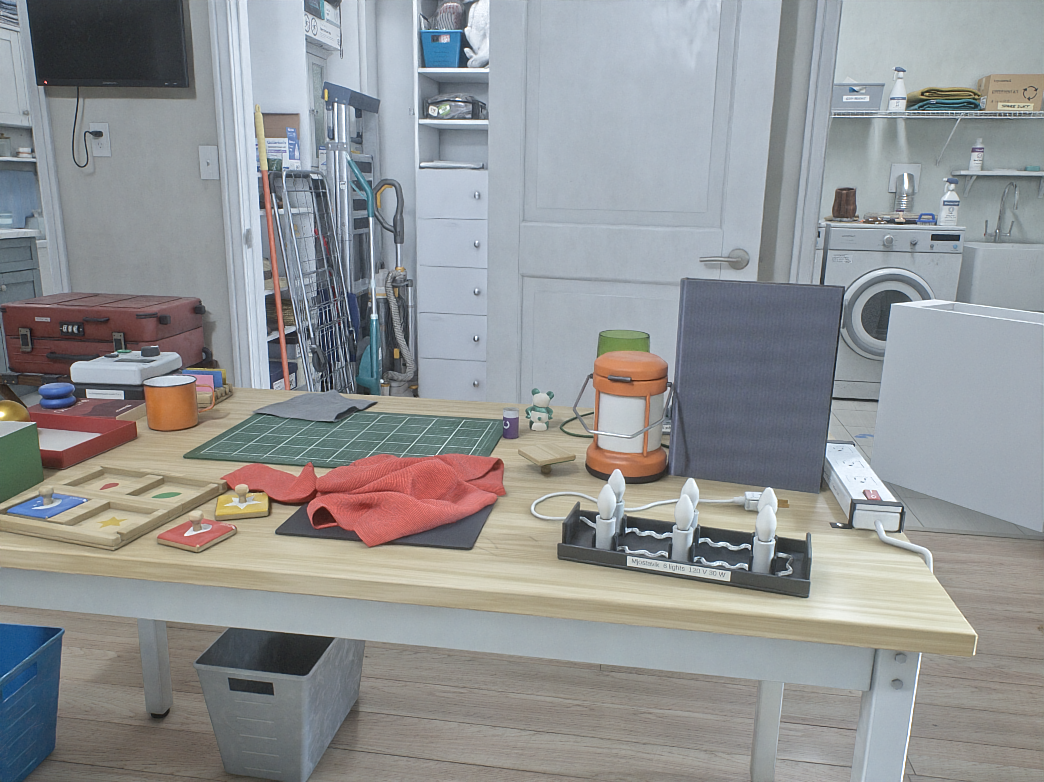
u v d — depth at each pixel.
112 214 3.000
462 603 0.863
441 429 1.395
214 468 1.194
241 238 2.942
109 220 3.008
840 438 3.952
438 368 4.104
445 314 4.032
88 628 2.158
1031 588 2.488
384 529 0.950
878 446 3.388
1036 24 4.771
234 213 2.922
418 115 3.846
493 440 1.341
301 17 3.375
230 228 2.936
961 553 2.717
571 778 1.647
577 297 2.726
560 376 2.807
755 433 1.152
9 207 4.733
